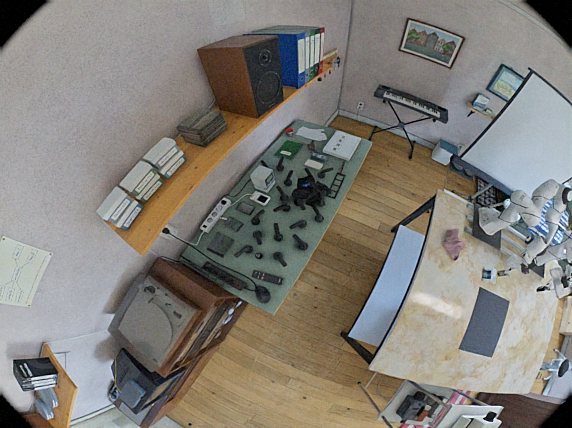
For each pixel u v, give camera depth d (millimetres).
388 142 2434
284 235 1171
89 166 456
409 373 682
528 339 586
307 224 1192
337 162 1383
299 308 1645
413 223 1919
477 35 705
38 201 326
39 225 348
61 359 434
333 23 1096
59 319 455
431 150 2367
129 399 530
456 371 633
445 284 866
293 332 1554
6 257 238
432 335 757
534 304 688
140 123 549
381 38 1330
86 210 509
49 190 352
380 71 1745
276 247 1142
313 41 663
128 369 677
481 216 969
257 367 1417
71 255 494
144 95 491
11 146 186
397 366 710
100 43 237
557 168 640
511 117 697
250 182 1344
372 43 1439
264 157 1436
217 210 1223
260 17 601
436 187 2097
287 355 1462
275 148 1470
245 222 1219
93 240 576
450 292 843
